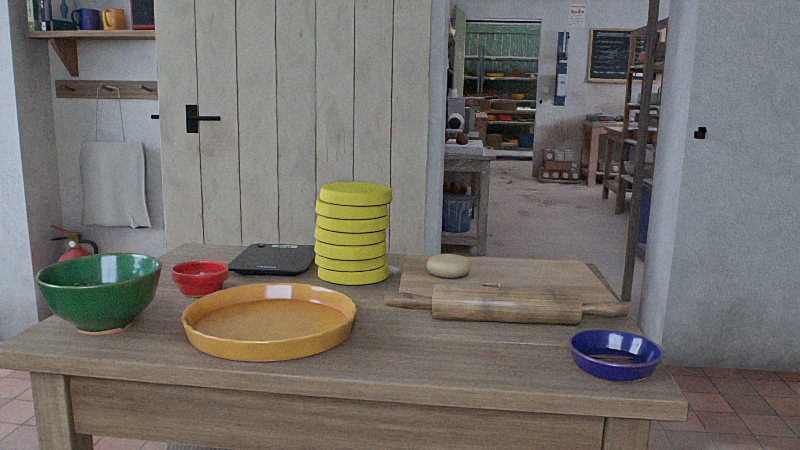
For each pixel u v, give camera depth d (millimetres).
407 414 917
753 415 2344
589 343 967
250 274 1332
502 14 8350
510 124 13036
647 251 3054
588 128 8186
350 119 2534
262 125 2494
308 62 2465
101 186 2828
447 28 2838
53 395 966
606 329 975
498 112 10672
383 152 2580
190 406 955
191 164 2491
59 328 1013
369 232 1260
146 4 2553
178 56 2397
